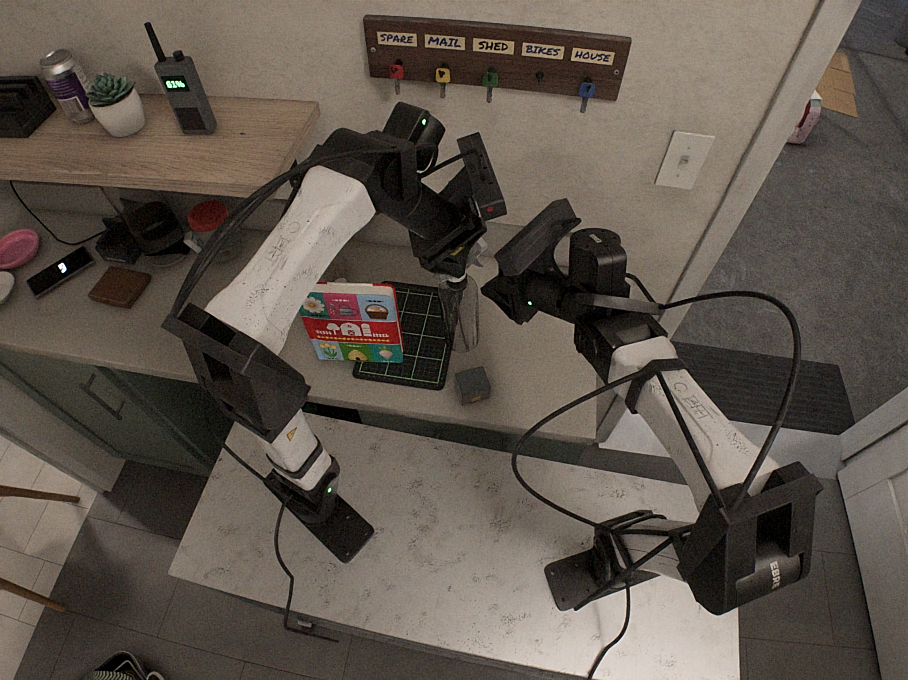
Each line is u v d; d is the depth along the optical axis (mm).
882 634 1422
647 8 682
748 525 381
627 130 848
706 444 430
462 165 968
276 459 625
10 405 1289
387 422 1020
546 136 886
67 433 1508
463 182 603
